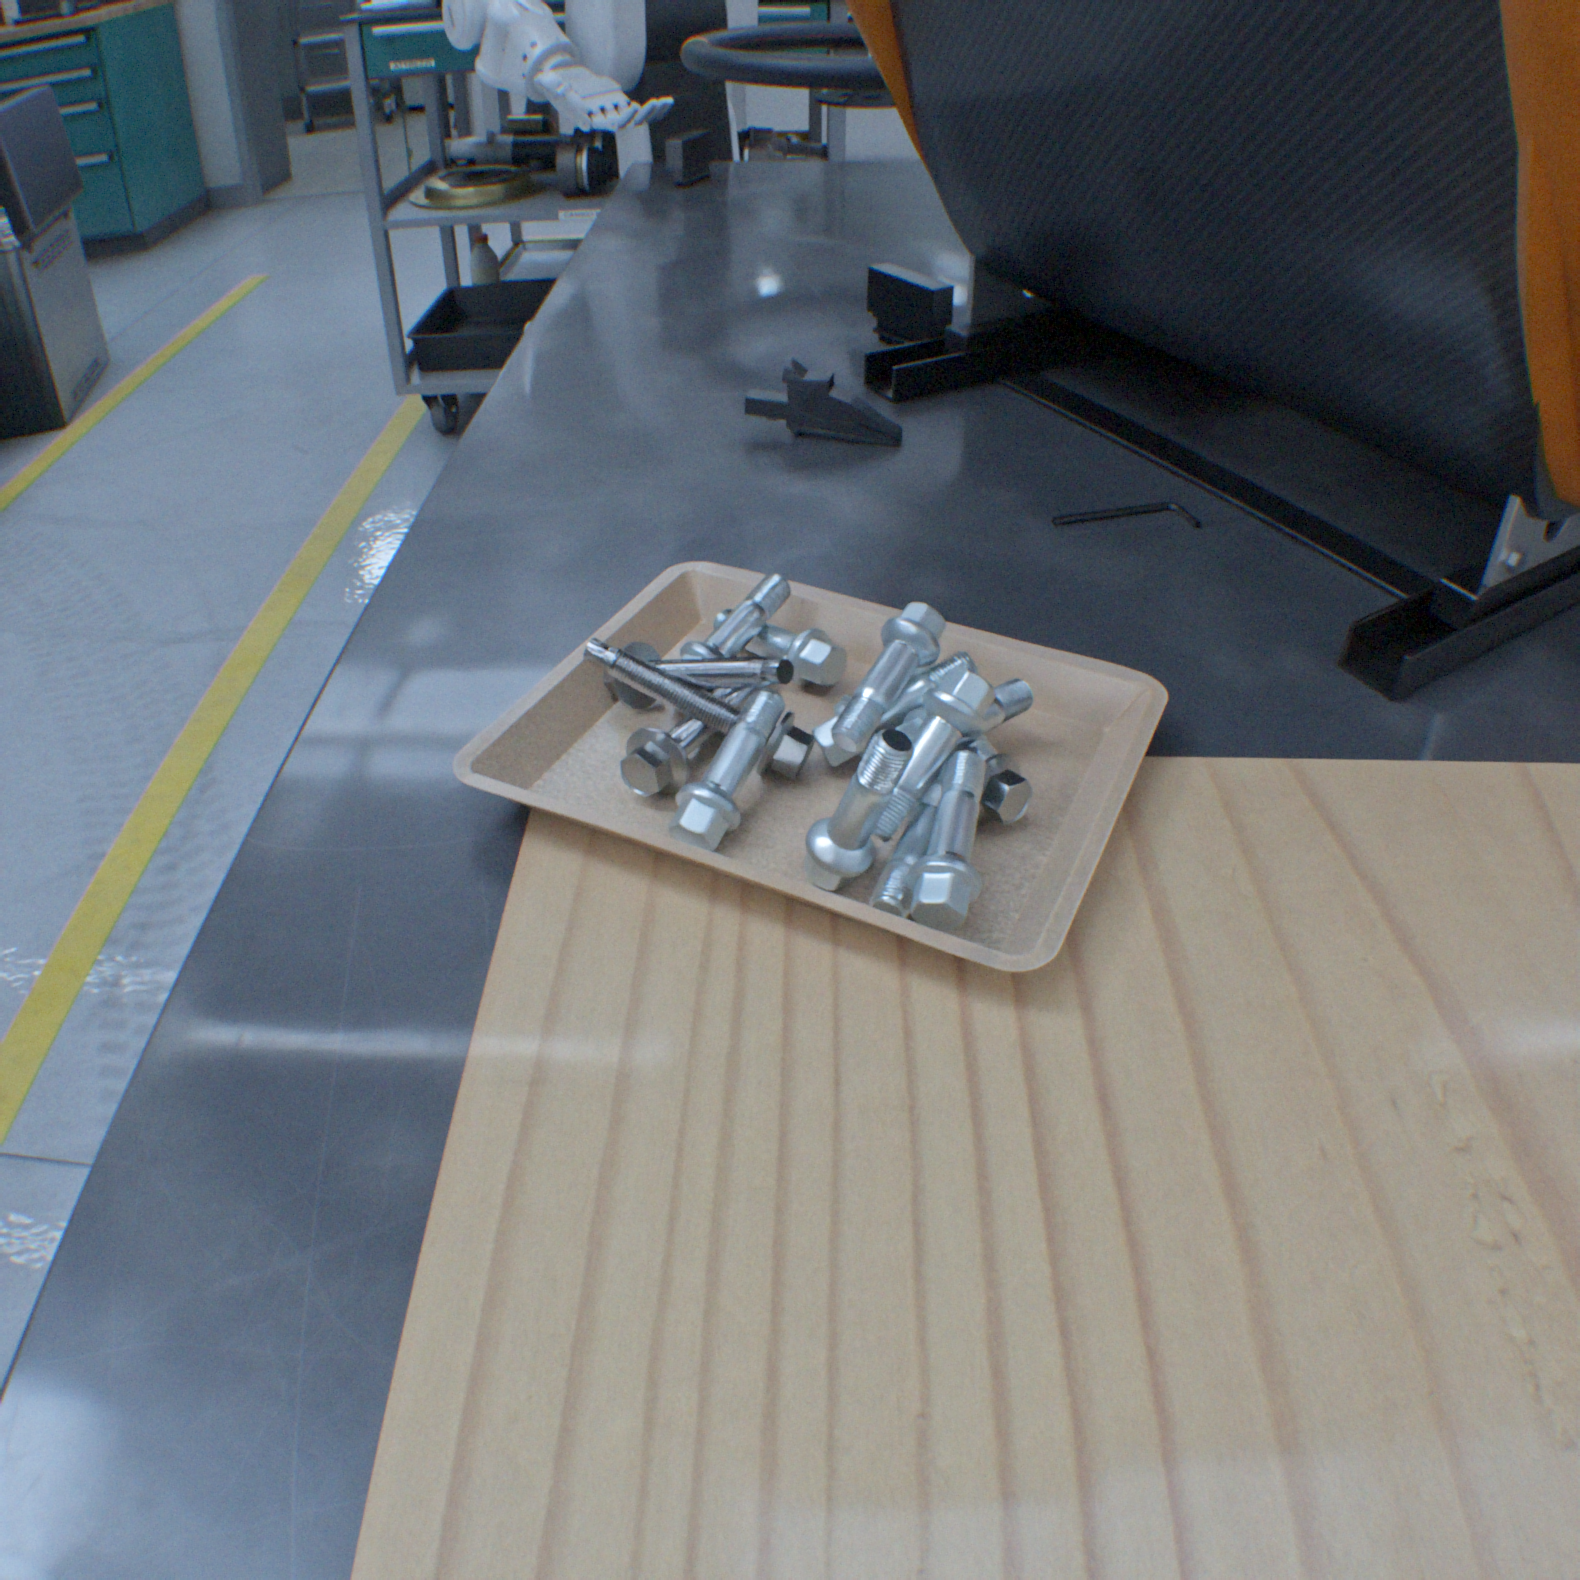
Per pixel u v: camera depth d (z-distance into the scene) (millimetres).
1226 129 491
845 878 424
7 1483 259
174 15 4056
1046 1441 278
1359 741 499
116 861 1563
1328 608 583
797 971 401
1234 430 751
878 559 614
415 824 459
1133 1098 359
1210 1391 286
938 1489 270
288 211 4448
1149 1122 353
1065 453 716
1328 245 486
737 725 453
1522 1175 330
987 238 721
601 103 1272
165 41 4025
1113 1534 259
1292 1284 309
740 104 4375
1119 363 839
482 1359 295
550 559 615
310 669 1916
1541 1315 295
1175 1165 340
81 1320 297
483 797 472
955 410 764
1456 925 412
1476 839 447
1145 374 824
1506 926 411
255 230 4236
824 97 1125
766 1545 259
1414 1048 370
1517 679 537
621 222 1142
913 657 465
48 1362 286
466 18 1291
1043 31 544
